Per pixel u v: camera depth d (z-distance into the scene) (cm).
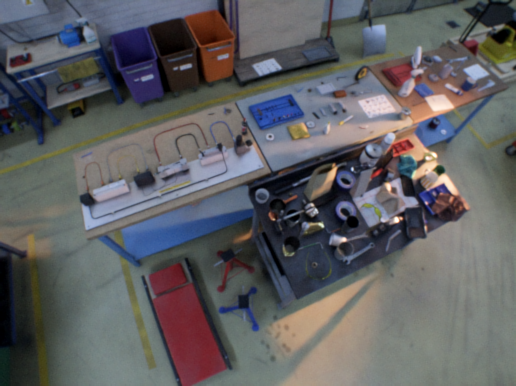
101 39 299.4
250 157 194.7
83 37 258.4
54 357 209.2
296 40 367.0
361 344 221.0
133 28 304.7
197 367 202.0
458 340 222.1
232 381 207.2
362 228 172.5
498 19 447.5
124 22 294.9
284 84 351.6
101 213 173.2
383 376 209.8
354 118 215.0
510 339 222.9
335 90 225.8
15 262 242.4
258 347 219.3
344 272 160.1
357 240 169.0
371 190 184.6
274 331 225.3
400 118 215.5
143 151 196.4
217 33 344.4
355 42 397.8
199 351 207.3
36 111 325.1
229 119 210.8
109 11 278.9
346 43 395.6
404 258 255.0
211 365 203.0
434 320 229.5
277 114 213.7
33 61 250.8
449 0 457.4
